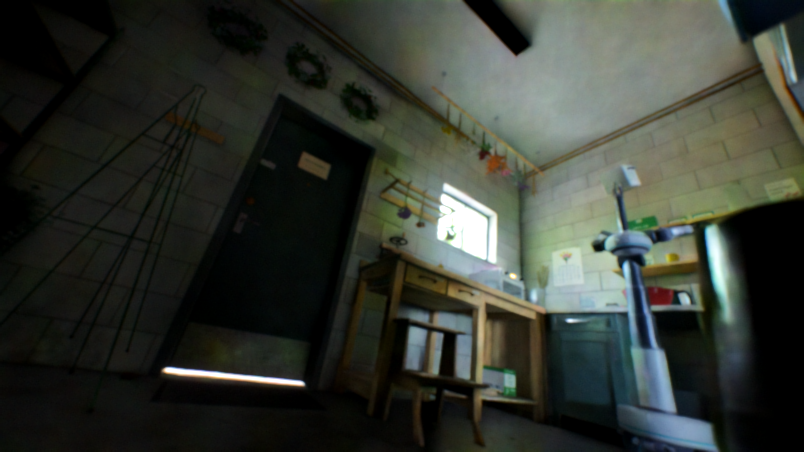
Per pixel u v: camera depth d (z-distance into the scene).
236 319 1.771
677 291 2.017
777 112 2.036
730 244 0.362
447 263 2.742
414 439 1.105
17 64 1.391
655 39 2.127
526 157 3.512
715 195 2.164
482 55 2.453
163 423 0.834
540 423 2.054
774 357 0.294
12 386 0.907
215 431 0.845
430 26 2.309
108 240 1.420
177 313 1.492
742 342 0.326
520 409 2.261
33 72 1.416
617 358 1.878
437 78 2.727
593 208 2.926
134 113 1.612
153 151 1.619
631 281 1.789
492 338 2.716
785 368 0.284
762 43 1.747
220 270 1.787
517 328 2.529
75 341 1.276
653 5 1.945
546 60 2.401
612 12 2.020
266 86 2.119
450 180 3.084
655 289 1.881
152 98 1.681
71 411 0.800
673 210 2.352
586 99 2.666
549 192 3.453
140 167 1.566
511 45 2.277
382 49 2.554
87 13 1.538
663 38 2.113
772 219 0.329
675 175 2.424
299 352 1.929
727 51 2.120
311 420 1.131
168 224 1.574
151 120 1.651
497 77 2.615
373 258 2.279
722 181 2.158
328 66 2.507
